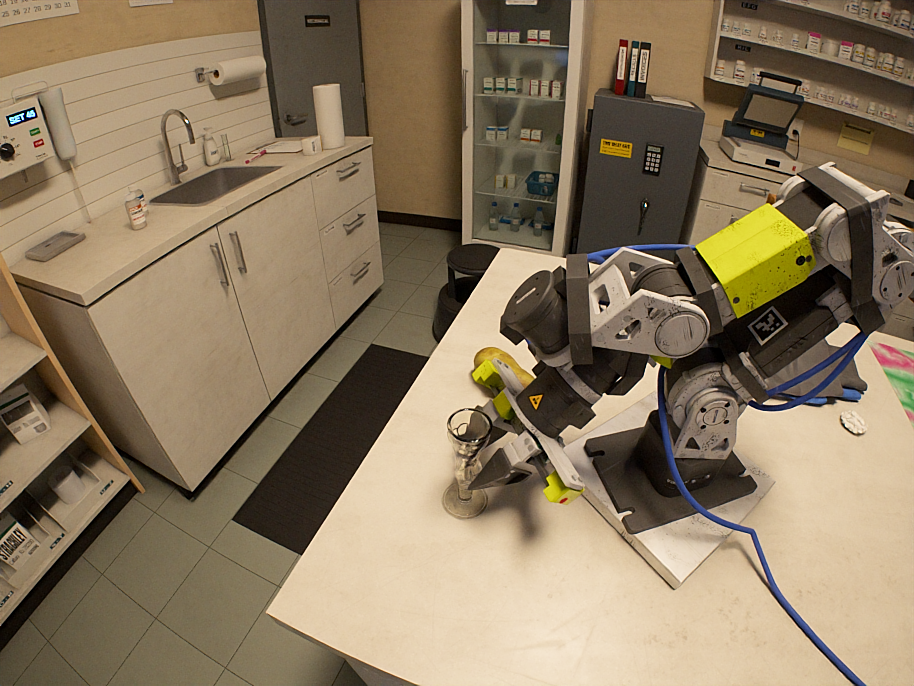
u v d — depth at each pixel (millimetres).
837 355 302
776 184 1727
